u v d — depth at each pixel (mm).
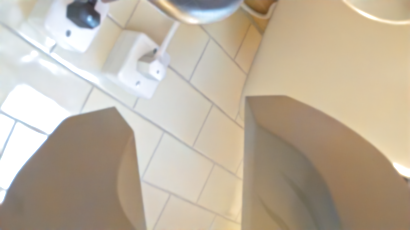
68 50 503
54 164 98
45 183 90
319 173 88
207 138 745
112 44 549
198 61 679
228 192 838
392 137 424
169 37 553
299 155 97
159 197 692
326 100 466
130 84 543
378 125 433
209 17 270
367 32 468
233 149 813
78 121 123
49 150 106
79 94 531
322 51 485
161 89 635
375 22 468
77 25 465
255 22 758
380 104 438
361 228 74
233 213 873
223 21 700
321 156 94
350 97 455
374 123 436
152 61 534
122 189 96
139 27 575
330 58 478
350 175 87
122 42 543
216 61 712
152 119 637
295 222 104
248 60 777
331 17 494
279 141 104
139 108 613
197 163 742
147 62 534
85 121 122
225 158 801
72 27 459
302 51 496
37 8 447
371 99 444
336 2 497
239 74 768
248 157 132
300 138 102
